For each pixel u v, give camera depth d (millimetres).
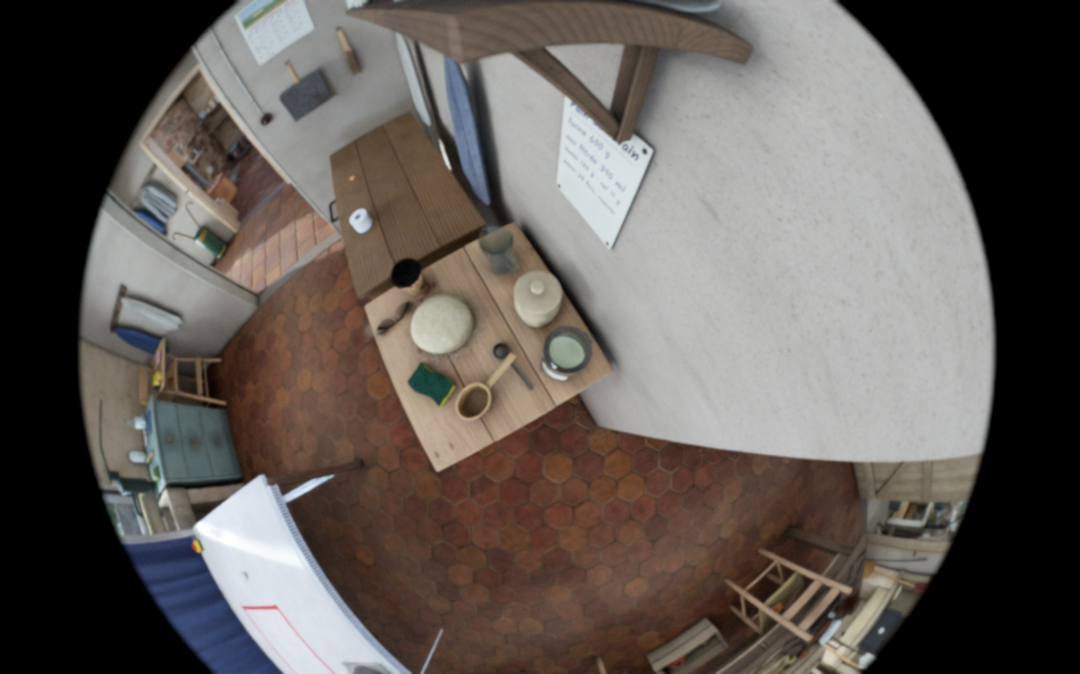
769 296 215
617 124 218
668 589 1209
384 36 619
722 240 240
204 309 1098
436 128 1141
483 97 503
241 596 432
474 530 1314
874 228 79
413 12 53
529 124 431
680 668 985
